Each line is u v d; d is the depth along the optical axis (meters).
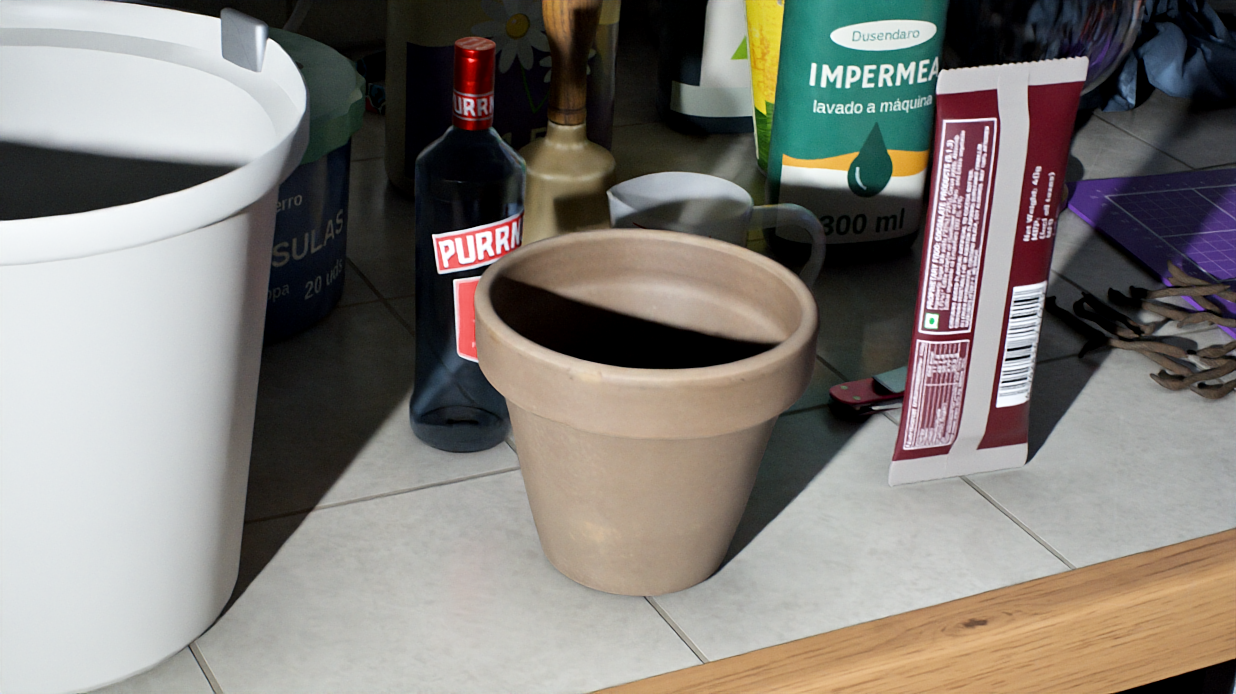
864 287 0.964
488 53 0.753
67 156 0.737
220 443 0.661
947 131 0.743
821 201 0.965
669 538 0.712
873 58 0.938
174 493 0.649
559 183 0.922
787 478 0.810
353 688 0.677
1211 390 0.883
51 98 0.730
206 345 0.633
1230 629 0.782
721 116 1.110
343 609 0.716
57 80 0.728
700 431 0.675
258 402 0.838
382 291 0.932
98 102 0.730
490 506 0.779
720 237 1.004
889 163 0.965
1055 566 0.766
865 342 0.915
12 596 0.636
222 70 0.710
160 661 0.681
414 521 0.767
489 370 0.698
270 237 0.659
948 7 0.949
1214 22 1.278
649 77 1.192
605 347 0.766
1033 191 0.762
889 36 0.935
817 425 0.848
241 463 0.685
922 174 0.981
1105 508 0.804
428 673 0.687
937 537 0.778
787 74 0.949
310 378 0.858
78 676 0.661
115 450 0.624
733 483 0.711
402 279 0.944
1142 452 0.844
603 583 0.727
